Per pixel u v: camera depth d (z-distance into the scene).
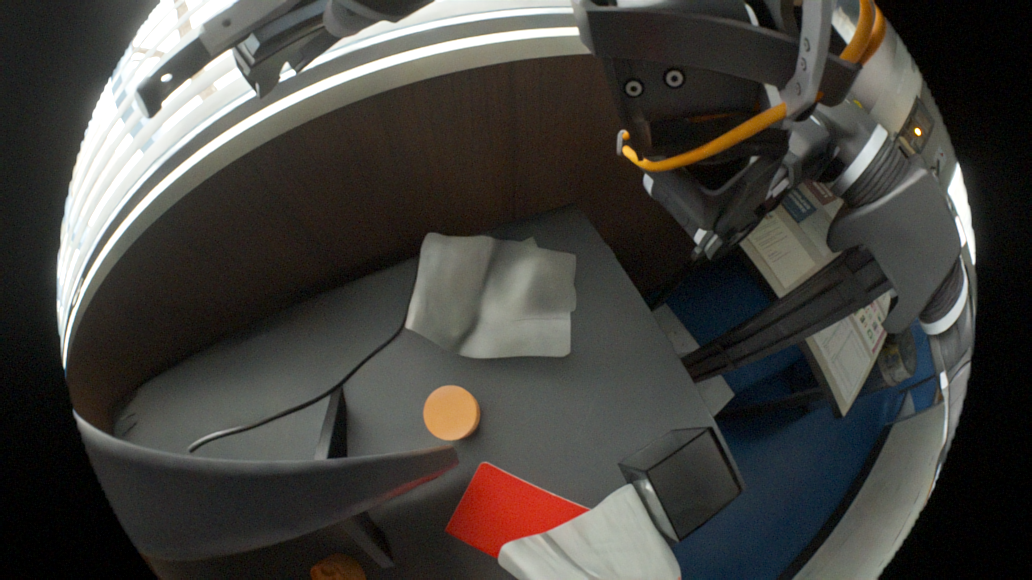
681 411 0.294
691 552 0.825
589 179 0.472
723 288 1.405
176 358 0.345
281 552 0.205
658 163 0.116
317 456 0.221
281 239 0.309
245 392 0.299
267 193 0.251
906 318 0.130
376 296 0.368
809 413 1.045
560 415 0.298
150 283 0.218
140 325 0.241
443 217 0.415
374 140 0.270
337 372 0.319
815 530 0.731
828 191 0.779
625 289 0.369
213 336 0.367
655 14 0.053
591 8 0.059
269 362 0.322
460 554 0.229
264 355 0.326
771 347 0.351
